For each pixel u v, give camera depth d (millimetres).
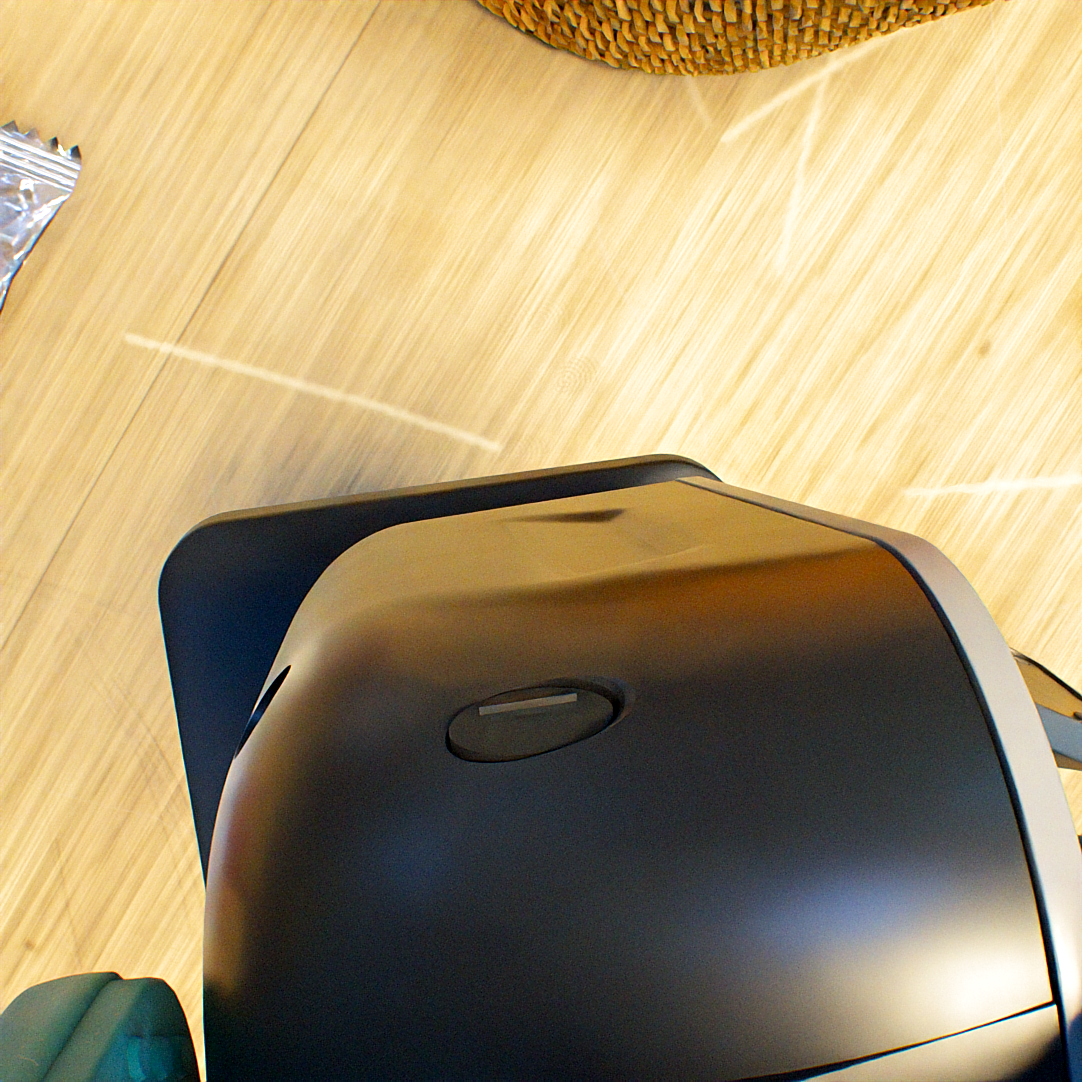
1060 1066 87
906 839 89
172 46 409
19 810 443
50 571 431
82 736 441
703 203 437
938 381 456
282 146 418
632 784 93
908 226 446
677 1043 88
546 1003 90
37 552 430
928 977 87
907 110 440
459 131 424
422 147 423
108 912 452
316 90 417
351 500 226
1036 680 436
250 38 412
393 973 93
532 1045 90
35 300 417
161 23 408
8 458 424
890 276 448
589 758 95
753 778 92
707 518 141
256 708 119
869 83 437
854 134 439
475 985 91
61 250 415
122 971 456
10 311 416
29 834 444
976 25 438
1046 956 88
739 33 324
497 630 105
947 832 89
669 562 114
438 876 94
